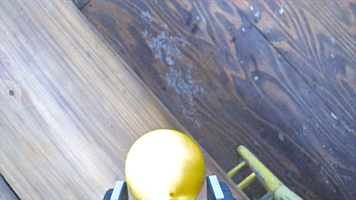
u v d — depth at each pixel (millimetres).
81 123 267
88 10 1059
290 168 953
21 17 281
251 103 982
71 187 264
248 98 984
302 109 964
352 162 933
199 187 196
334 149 943
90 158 264
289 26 988
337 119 949
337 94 955
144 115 262
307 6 987
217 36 1009
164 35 1026
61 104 270
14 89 276
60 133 268
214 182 196
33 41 277
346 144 940
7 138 273
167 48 1022
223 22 1011
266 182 593
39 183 267
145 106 263
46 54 275
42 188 266
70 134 267
